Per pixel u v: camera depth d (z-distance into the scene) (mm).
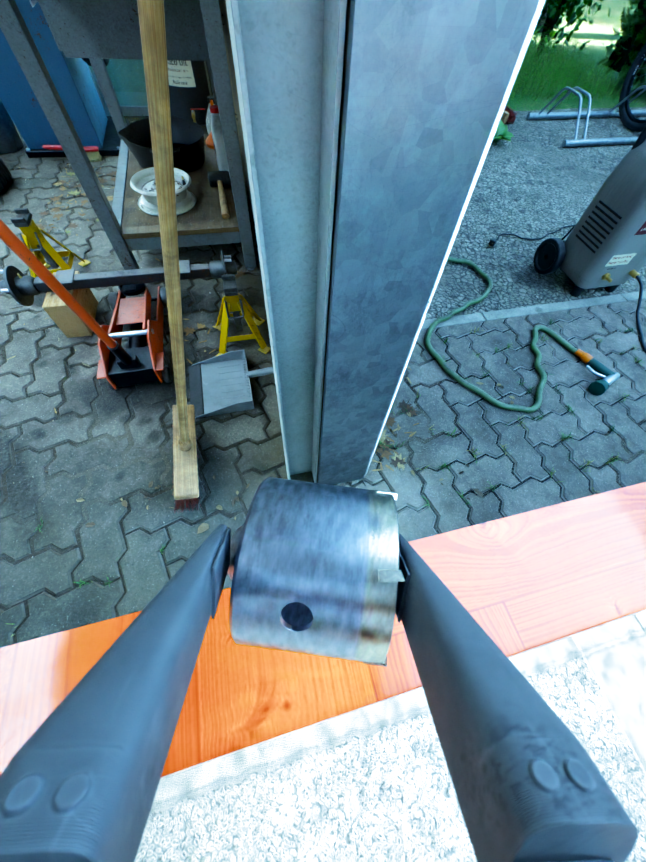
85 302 1314
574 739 68
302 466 1041
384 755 164
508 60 292
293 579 114
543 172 2341
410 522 1024
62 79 1793
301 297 516
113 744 59
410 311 513
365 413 739
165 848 145
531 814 58
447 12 260
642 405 1319
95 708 64
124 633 81
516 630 199
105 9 1151
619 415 1286
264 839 148
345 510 128
